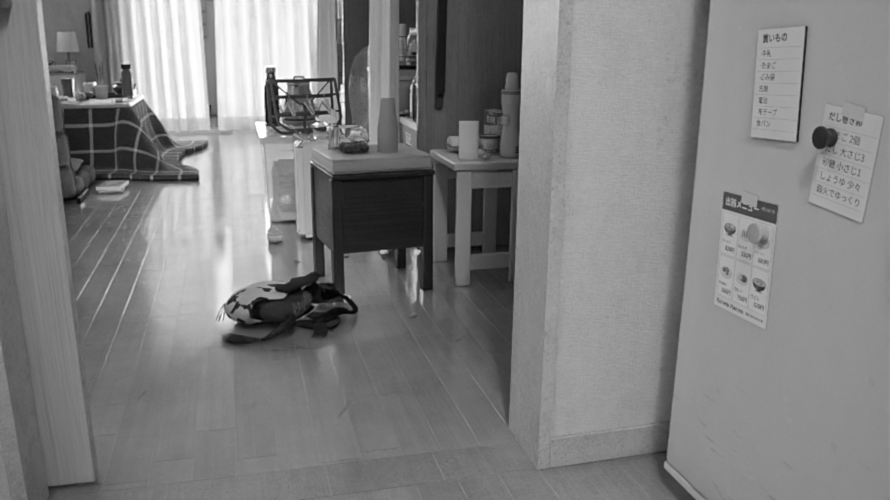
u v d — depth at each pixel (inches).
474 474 53.96
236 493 51.27
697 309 46.72
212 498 50.64
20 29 43.20
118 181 154.00
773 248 39.49
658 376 55.55
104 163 168.31
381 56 101.30
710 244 45.00
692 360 47.56
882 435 33.07
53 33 231.21
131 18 231.32
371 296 91.03
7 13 42.81
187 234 118.58
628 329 53.81
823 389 36.53
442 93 102.49
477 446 57.77
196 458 55.47
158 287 93.49
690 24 48.97
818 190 36.06
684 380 48.58
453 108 105.34
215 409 62.91
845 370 35.07
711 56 43.70
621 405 55.37
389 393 66.22
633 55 48.52
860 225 33.70
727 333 43.87
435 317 84.41
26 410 46.82
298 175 112.96
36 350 48.12
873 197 32.88
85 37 233.86
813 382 37.18
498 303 89.07
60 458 50.34
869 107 32.75
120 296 89.95
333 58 160.41
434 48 102.51
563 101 47.79
